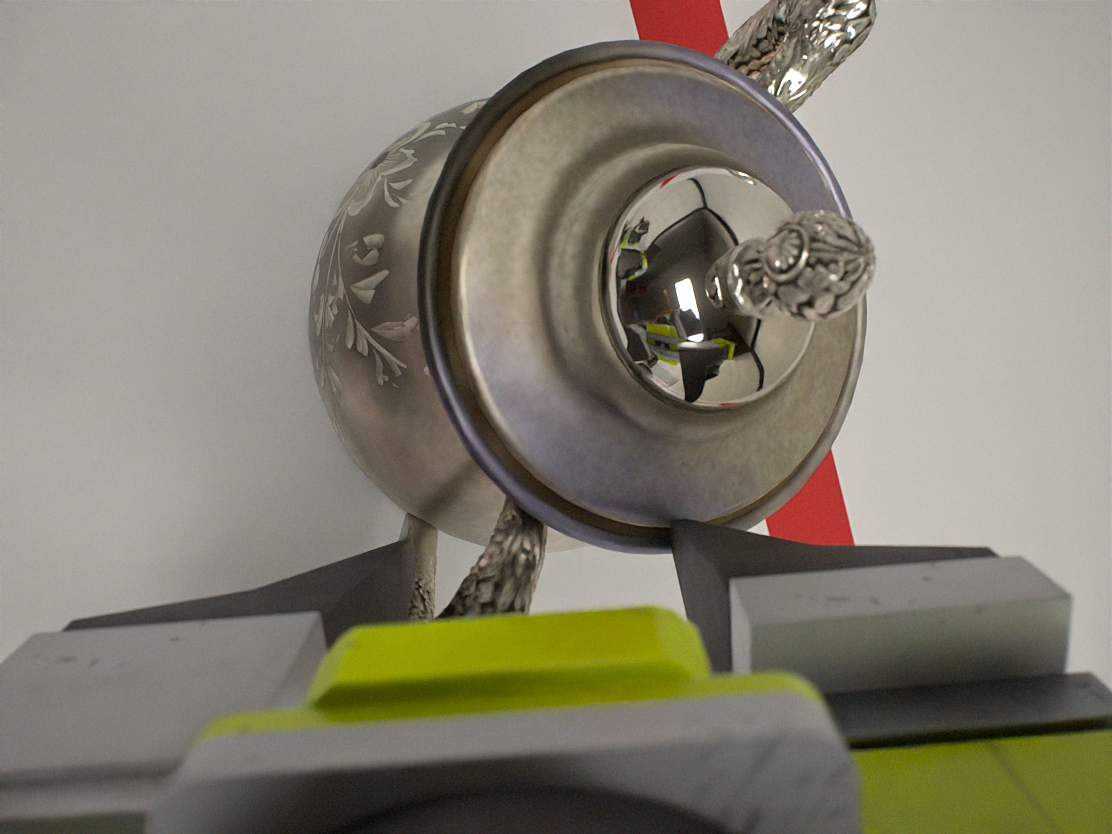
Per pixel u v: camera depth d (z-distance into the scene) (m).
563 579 0.275
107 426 0.222
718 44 0.297
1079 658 0.377
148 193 0.225
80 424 0.219
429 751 0.063
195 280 0.230
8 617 0.213
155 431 0.226
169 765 0.080
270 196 0.238
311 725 0.067
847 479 0.322
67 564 0.218
